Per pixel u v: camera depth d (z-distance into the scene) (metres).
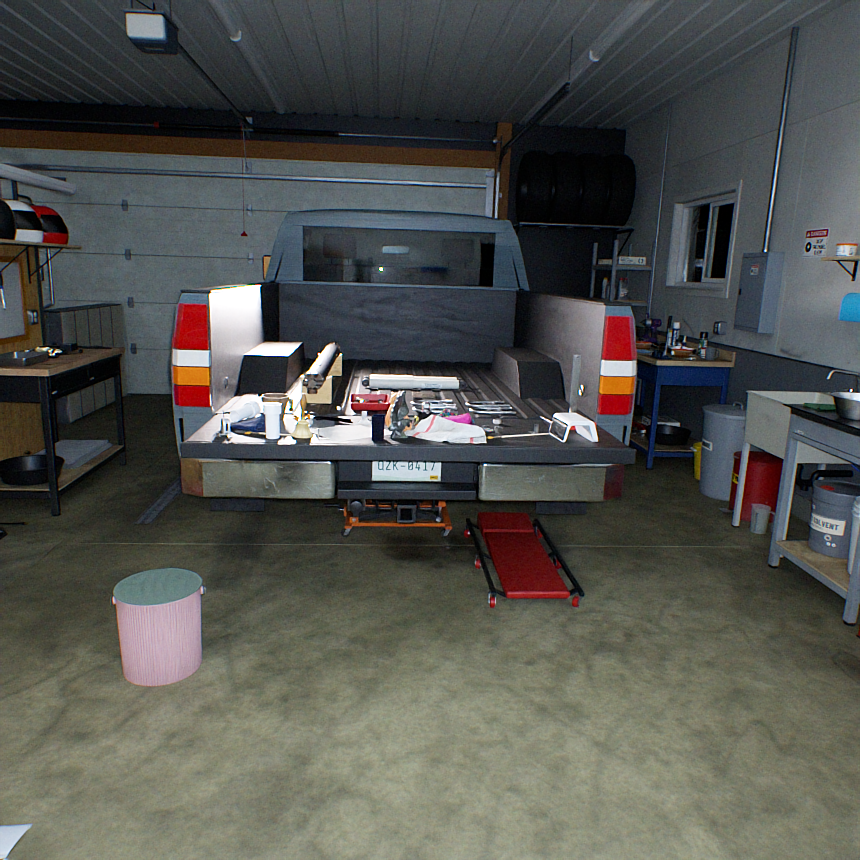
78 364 4.423
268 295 4.396
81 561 3.615
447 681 2.658
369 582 3.481
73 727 2.325
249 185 7.868
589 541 4.121
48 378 4.088
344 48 5.522
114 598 2.573
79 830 1.905
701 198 6.208
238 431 2.650
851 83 4.206
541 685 2.652
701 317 6.116
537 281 8.402
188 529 4.101
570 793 2.101
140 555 3.713
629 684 2.678
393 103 7.198
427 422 2.752
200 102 7.435
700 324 6.131
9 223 4.079
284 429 2.708
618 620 3.177
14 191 4.759
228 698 2.509
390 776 2.147
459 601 3.311
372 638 2.951
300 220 4.800
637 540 4.162
